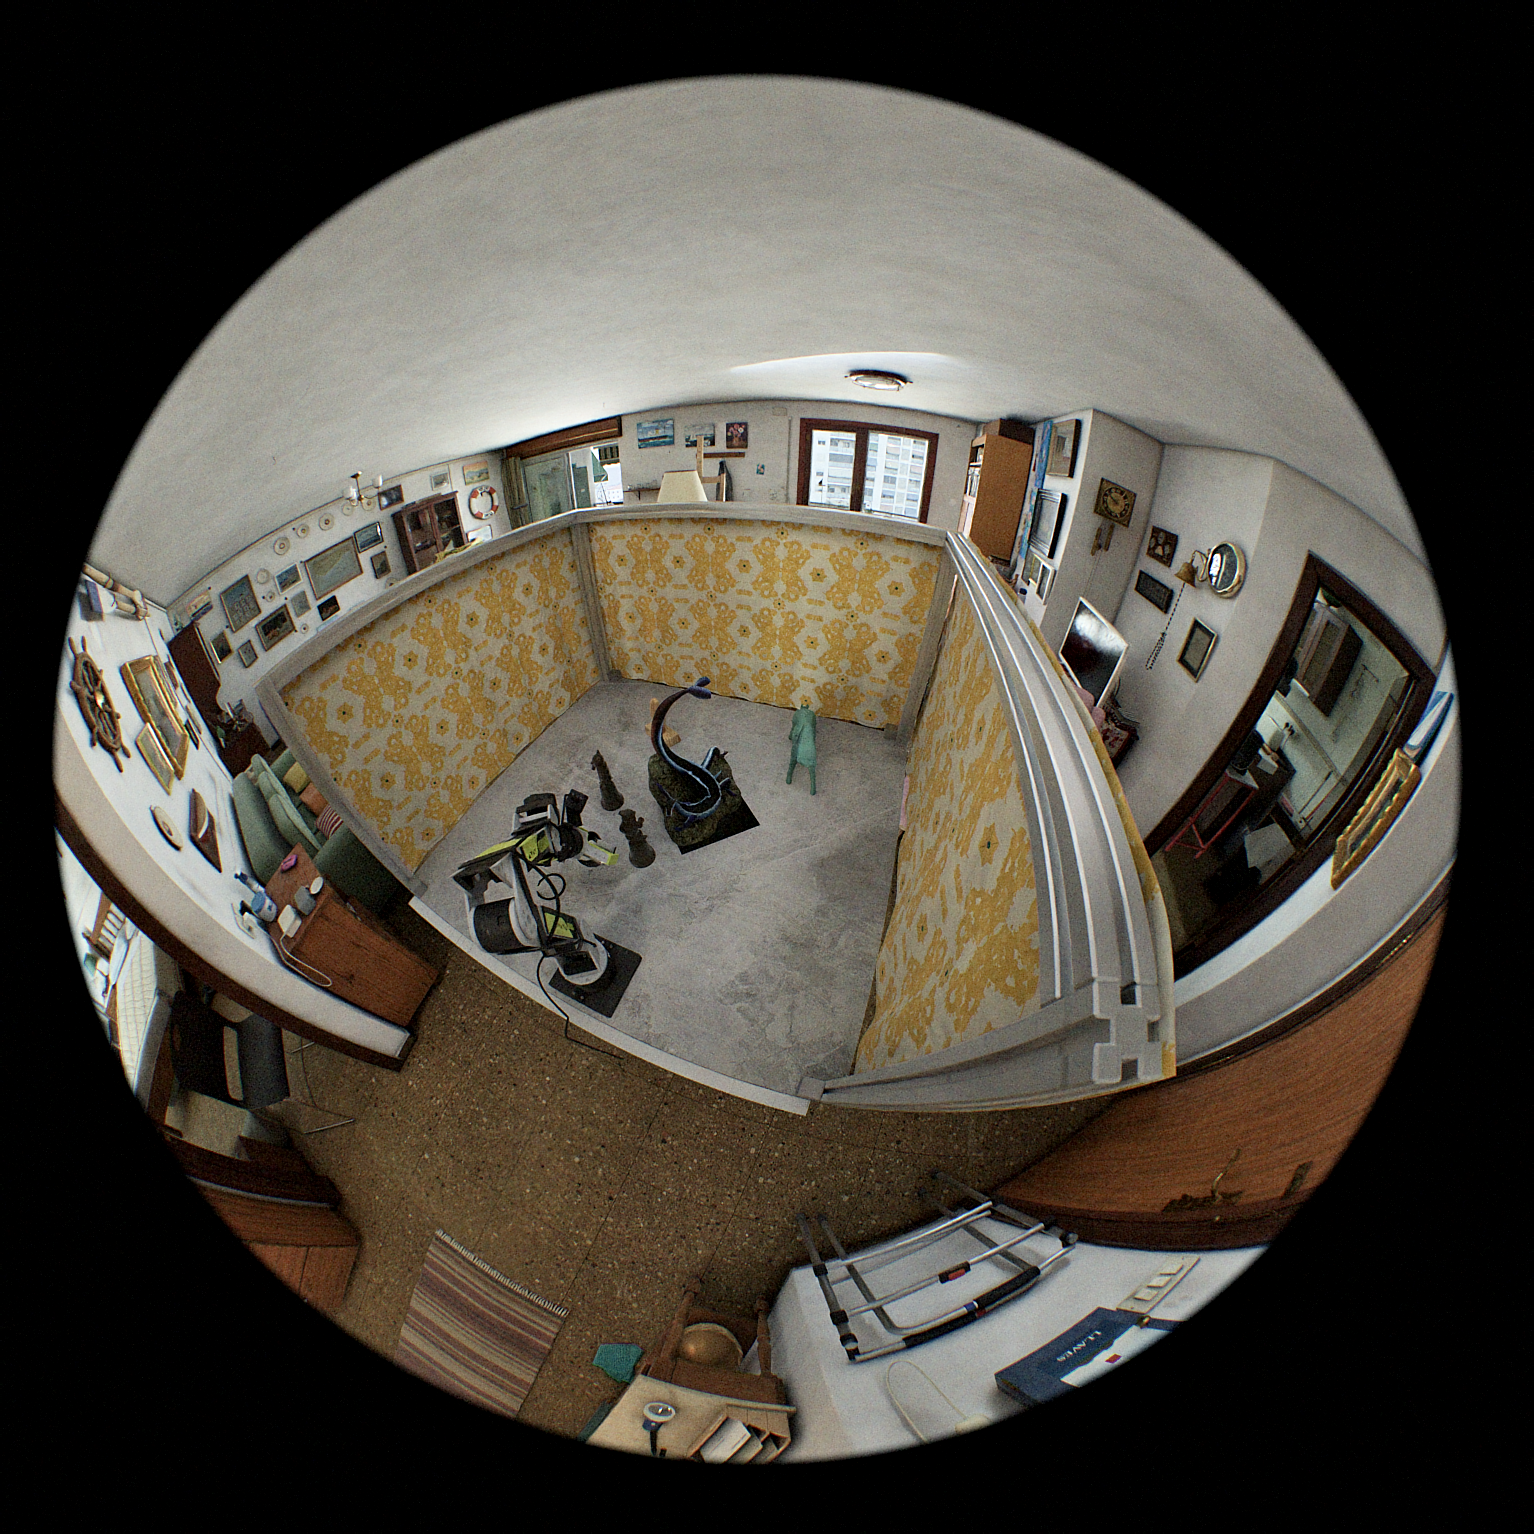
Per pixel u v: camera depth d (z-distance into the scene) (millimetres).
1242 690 854
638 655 1374
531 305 580
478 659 895
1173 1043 71
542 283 460
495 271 303
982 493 2594
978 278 409
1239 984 571
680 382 2337
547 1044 1231
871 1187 860
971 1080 149
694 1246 684
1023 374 1078
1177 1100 503
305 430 530
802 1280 509
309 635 2724
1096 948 107
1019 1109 995
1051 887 156
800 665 1195
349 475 1735
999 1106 141
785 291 751
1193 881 1640
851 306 832
